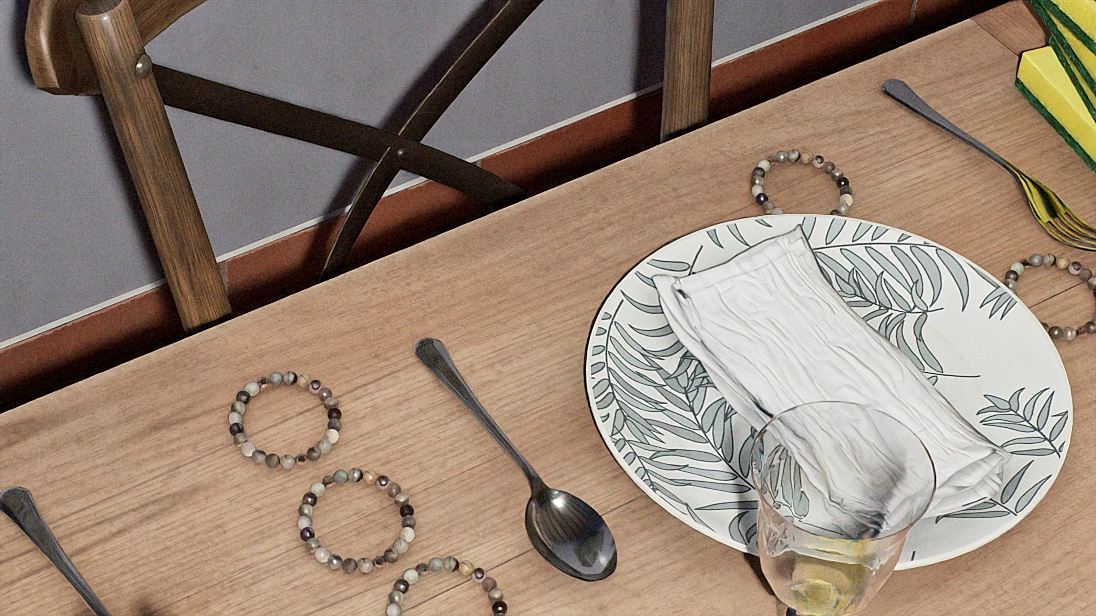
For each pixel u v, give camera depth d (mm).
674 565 1164
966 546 1149
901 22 2712
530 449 1217
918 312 1292
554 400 1244
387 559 1153
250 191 2269
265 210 2299
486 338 1276
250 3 2109
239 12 2109
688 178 1381
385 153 1583
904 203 1372
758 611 1145
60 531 1164
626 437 1201
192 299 1437
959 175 1392
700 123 1611
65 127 2077
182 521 1172
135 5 1394
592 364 1232
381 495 1190
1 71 1994
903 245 1314
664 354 1260
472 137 2409
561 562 1156
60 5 1328
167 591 1139
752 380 1225
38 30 1312
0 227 2109
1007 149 1412
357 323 1281
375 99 2287
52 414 1222
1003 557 1176
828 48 2662
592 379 1223
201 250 1421
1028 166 1401
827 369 1234
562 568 1149
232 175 2240
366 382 1248
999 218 1365
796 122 1423
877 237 1318
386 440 1218
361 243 2407
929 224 1359
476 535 1173
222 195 2250
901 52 1478
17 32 1976
